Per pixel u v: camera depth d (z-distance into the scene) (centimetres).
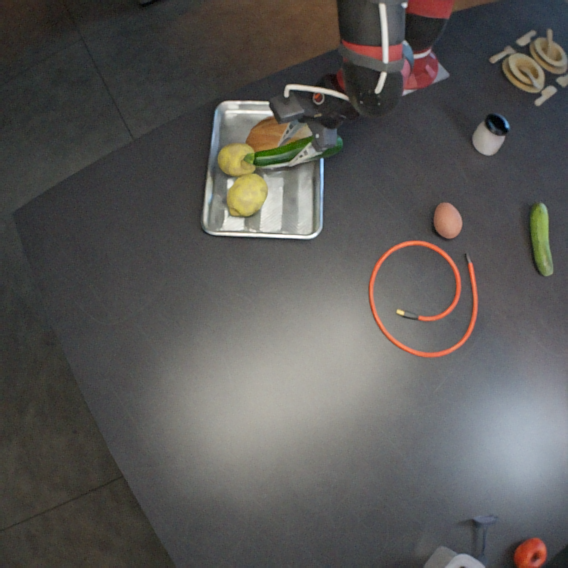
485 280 94.2
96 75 216.9
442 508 83.0
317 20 220.7
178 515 85.1
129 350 93.6
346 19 52.8
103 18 228.9
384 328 92.0
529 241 96.0
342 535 82.9
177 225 99.8
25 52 226.3
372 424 88.1
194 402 90.6
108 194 102.5
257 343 93.0
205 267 97.2
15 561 159.7
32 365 180.9
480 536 80.8
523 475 83.4
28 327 185.0
